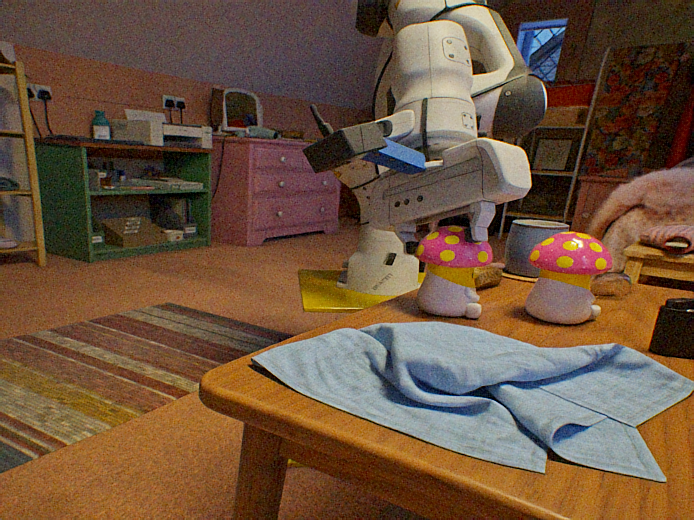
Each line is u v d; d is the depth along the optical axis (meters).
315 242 3.560
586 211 3.381
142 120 2.741
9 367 1.428
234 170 3.188
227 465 1.046
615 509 0.287
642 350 0.527
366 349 0.442
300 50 3.525
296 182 3.473
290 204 3.477
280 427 0.361
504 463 0.317
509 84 0.659
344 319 0.565
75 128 2.827
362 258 1.148
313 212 3.696
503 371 0.389
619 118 3.687
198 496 0.957
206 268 2.644
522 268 0.801
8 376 1.377
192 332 1.736
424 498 0.365
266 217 3.321
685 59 3.350
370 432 0.342
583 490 0.300
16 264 2.525
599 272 0.563
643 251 1.523
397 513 0.711
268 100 3.867
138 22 2.718
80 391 1.309
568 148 3.930
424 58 0.597
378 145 0.522
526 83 0.654
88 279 2.328
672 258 1.488
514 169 0.524
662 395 0.424
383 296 1.132
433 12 0.771
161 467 1.033
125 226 2.842
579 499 0.293
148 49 2.920
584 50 3.997
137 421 1.190
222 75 3.412
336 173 1.092
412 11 0.784
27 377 1.374
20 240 2.742
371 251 1.132
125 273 2.462
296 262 2.899
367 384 0.408
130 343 1.620
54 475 1.004
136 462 1.046
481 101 0.665
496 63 0.718
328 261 2.972
